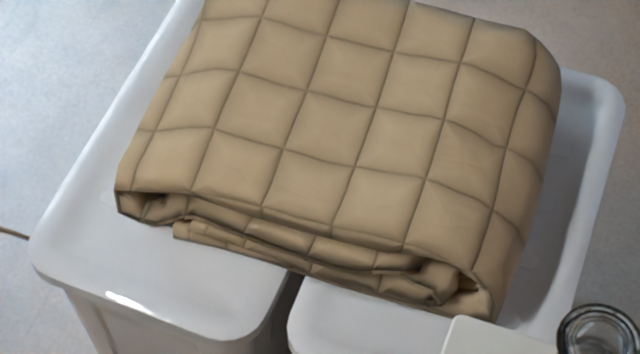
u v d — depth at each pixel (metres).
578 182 1.562
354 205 1.390
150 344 1.622
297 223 1.399
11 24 2.261
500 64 1.486
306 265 1.445
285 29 1.520
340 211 1.385
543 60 1.511
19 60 2.218
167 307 1.468
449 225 1.371
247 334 1.452
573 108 1.625
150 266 1.501
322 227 1.388
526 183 1.437
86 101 2.171
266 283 1.485
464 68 1.478
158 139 1.465
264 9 1.535
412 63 1.495
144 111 1.622
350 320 1.464
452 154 1.418
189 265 1.502
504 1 2.291
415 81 1.478
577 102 1.630
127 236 1.523
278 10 1.534
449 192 1.393
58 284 1.499
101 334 1.653
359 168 1.416
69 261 1.501
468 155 1.424
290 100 1.466
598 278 1.988
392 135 1.437
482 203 1.395
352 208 1.388
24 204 2.060
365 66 1.497
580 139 1.599
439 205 1.380
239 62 1.490
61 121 2.148
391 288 1.434
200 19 1.563
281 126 1.446
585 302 1.966
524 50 1.500
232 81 1.475
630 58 2.221
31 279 1.987
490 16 2.272
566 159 1.583
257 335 1.474
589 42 2.240
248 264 1.503
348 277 1.441
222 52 1.507
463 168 1.414
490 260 1.374
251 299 1.474
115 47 2.234
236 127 1.444
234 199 1.395
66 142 2.125
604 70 2.207
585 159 1.580
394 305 1.474
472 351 1.110
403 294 1.432
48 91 2.182
